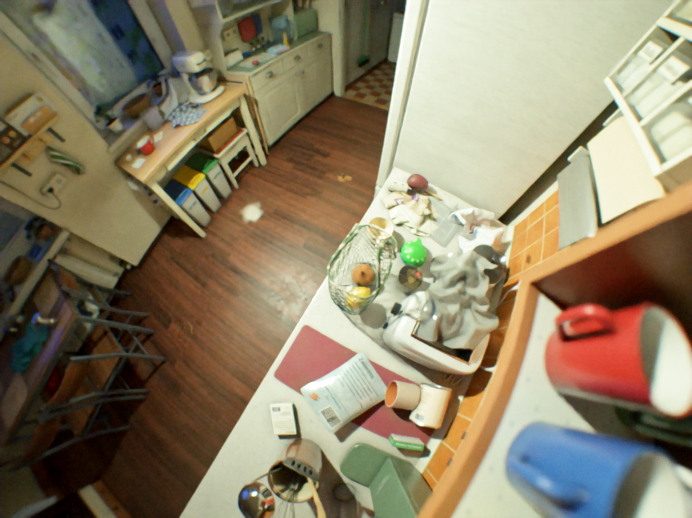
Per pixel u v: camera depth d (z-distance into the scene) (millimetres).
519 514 115
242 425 601
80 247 1191
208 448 1214
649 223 77
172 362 1439
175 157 1175
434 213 858
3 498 635
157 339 1499
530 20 285
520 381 163
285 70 1614
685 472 61
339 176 2007
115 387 1327
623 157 246
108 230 1288
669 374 84
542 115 440
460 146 709
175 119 1178
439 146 763
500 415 153
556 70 332
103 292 1424
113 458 1102
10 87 469
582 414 142
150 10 855
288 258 1734
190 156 1725
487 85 471
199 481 1109
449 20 375
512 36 332
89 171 981
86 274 1230
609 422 135
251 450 570
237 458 556
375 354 686
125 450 1140
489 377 535
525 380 162
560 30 267
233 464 547
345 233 1800
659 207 73
